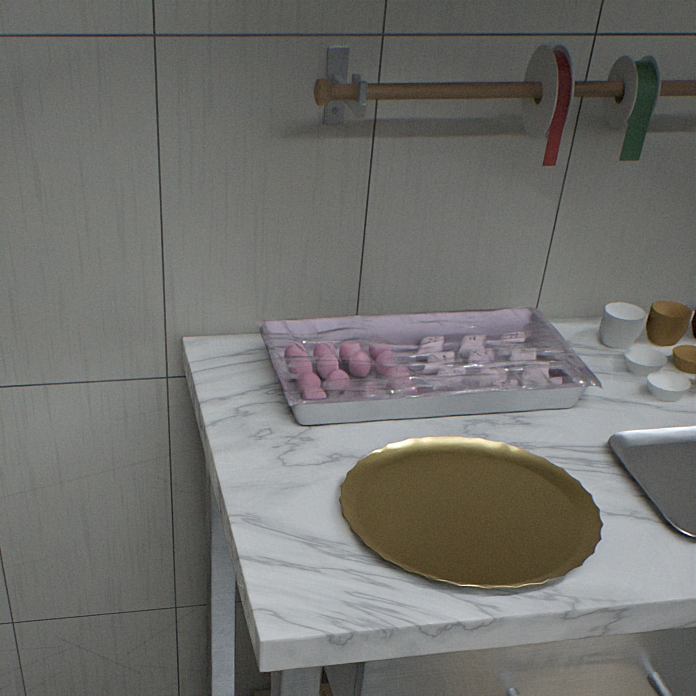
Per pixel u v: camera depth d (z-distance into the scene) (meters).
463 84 1.072
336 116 1.165
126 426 1.384
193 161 1.175
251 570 0.954
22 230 1.190
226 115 1.149
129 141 1.148
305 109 1.160
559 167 1.259
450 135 1.209
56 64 1.084
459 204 1.266
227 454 1.102
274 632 0.891
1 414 1.338
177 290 1.272
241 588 0.969
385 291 1.324
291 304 1.312
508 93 1.083
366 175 1.222
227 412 1.168
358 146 1.198
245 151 1.178
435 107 1.185
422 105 1.181
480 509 1.039
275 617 0.906
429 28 1.128
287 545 0.985
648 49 1.186
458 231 1.289
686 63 1.205
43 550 1.493
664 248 1.358
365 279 1.308
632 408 1.210
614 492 1.075
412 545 0.990
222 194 1.205
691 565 0.985
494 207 1.277
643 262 1.365
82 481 1.428
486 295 1.355
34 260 1.215
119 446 1.402
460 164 1.234
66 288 1.244
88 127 1.130
